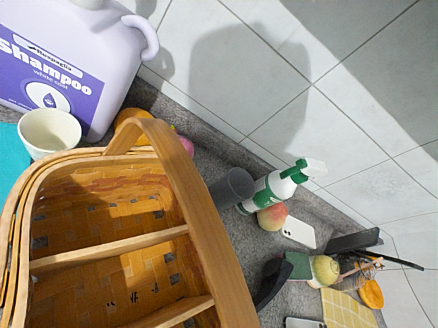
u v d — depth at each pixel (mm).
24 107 387
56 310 315
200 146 625
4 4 268
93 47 292
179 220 424
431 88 424
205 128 571
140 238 312
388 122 492
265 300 461
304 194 703
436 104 445
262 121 552
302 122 534
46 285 320
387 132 511
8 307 204
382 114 480
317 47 407
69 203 364
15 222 241
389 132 510
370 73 422
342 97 470
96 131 420
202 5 390
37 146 386
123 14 331
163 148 198
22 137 312
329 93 469
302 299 587
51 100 366
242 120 561
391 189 649
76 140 365
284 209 591
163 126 222
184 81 509
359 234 684
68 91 347
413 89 430
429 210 688
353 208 752
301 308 572
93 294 344
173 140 211
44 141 393
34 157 349
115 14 317
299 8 367
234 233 558
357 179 645
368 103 468
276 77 463
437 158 540
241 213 591
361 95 458
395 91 438
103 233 390
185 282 419
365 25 367
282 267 511
